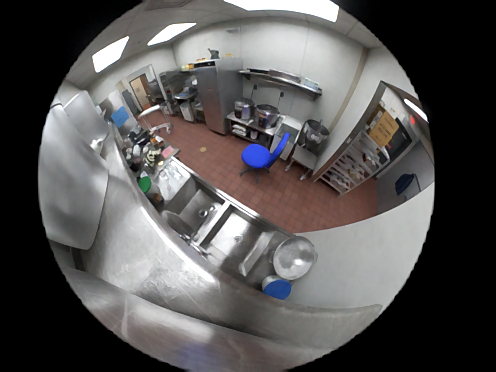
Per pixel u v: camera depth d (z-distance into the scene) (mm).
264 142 2314
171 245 98
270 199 1892
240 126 2263
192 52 1563
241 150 2431
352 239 382
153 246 94
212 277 84
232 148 2465
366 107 499
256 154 1756
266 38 857
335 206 1731
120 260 73
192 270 85
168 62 1794
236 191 1980
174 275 80
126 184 135
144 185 869
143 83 3368
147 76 3001
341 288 205
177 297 65
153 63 1460
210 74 1336
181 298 65
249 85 1931
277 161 2276
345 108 1092
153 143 1352
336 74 766
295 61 1027
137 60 1002
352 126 836
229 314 58
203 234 850
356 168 1314
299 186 1989
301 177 2006
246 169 2059
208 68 1240
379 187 1618
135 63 1028
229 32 904
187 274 82
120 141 707
